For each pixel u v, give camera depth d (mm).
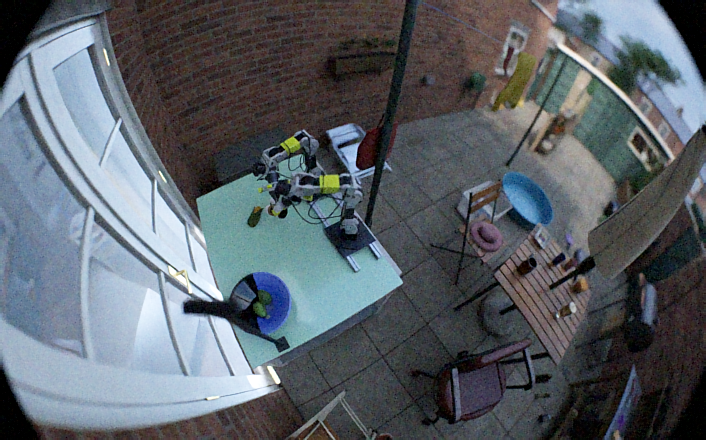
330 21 1572
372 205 1547
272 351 953
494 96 3959
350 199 975
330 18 1545
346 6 1499
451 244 2221
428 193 2561
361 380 1518
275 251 1231
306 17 1441
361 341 1683
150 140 924
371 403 1422
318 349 1623
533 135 3901
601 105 3333
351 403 1414
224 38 1231
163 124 1252
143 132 839
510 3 1997
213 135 1851
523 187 2795
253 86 1730
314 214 1381
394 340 1702
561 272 1295
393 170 2709
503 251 2225
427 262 2095
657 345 644
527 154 3387
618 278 2113
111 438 105
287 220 1343
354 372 1548
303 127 2424
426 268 2061
